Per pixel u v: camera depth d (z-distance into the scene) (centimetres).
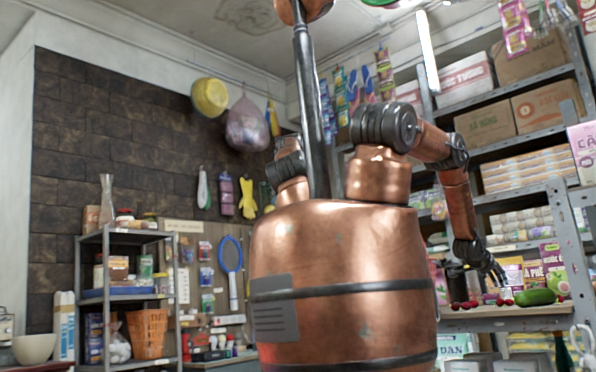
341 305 85.2
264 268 95.4
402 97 327.3
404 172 95.1
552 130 264.2
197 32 323.2
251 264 101.5
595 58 279.2
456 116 317.2
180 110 324.8
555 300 119.0
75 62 274.4
